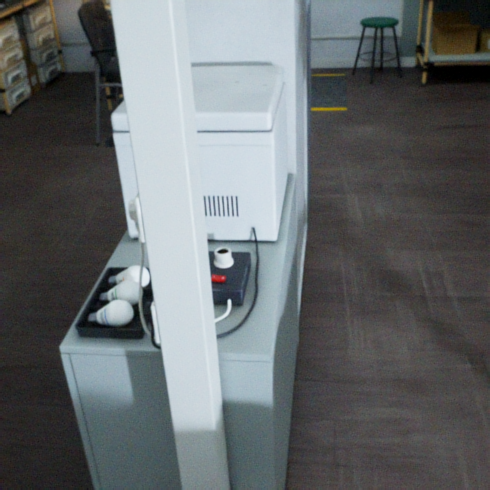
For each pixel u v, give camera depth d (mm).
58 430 2143
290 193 1968
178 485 1558
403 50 5626
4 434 2139
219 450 1368
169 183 1043
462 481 1890
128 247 1732
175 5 925
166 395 1413
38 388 2324
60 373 2389
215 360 1301
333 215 3354
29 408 2239
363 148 4116
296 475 1938
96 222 3416
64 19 5851
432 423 2089
